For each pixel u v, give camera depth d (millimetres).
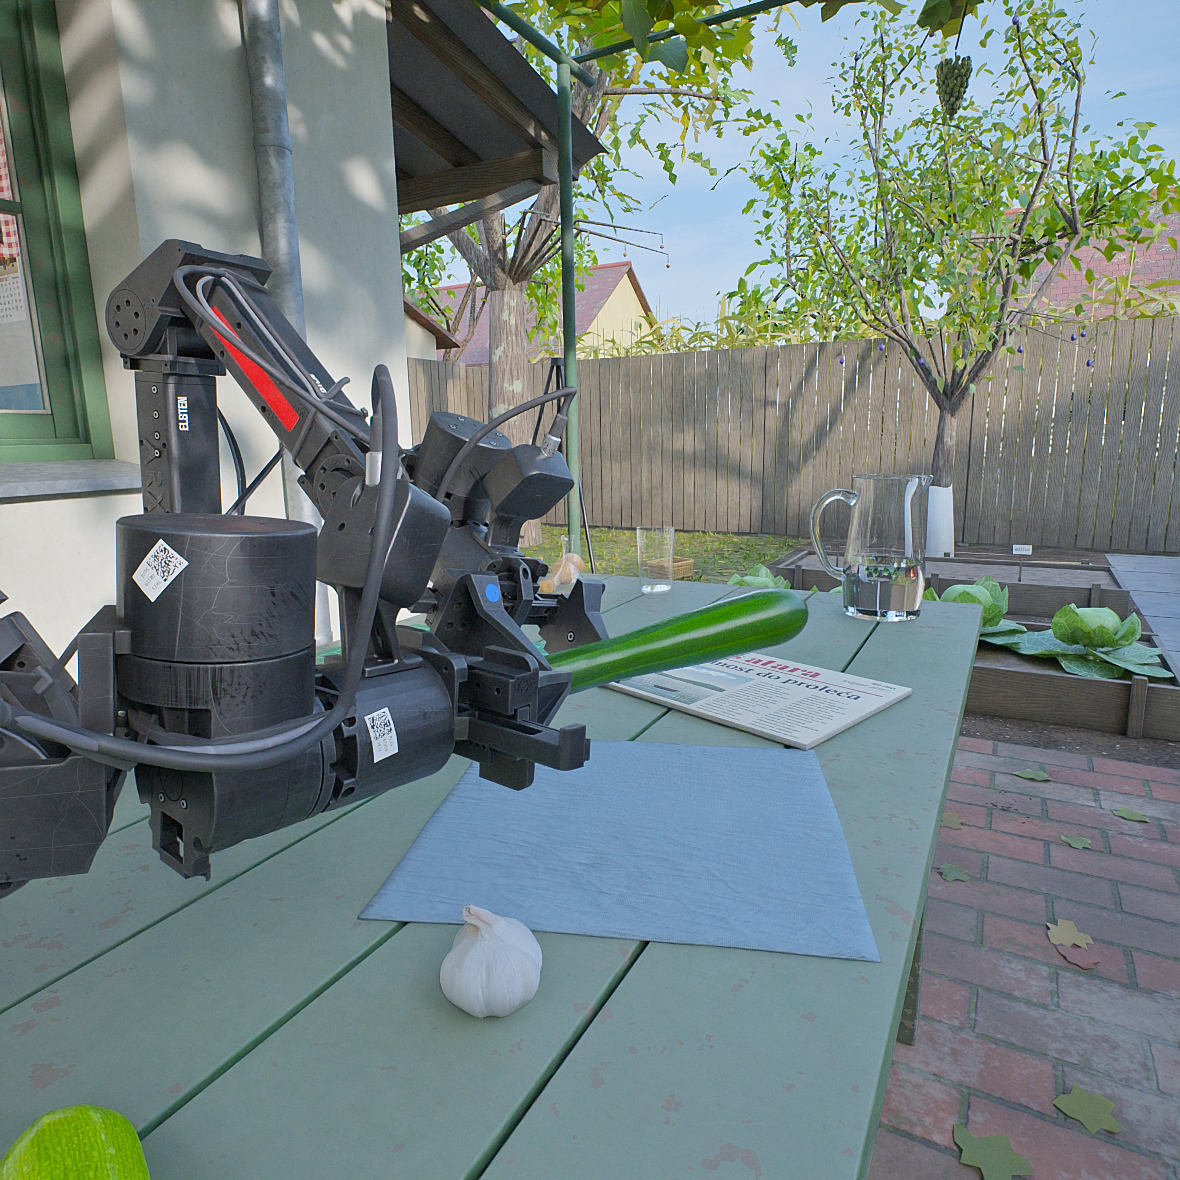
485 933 374
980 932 1593
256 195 1850
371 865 515
